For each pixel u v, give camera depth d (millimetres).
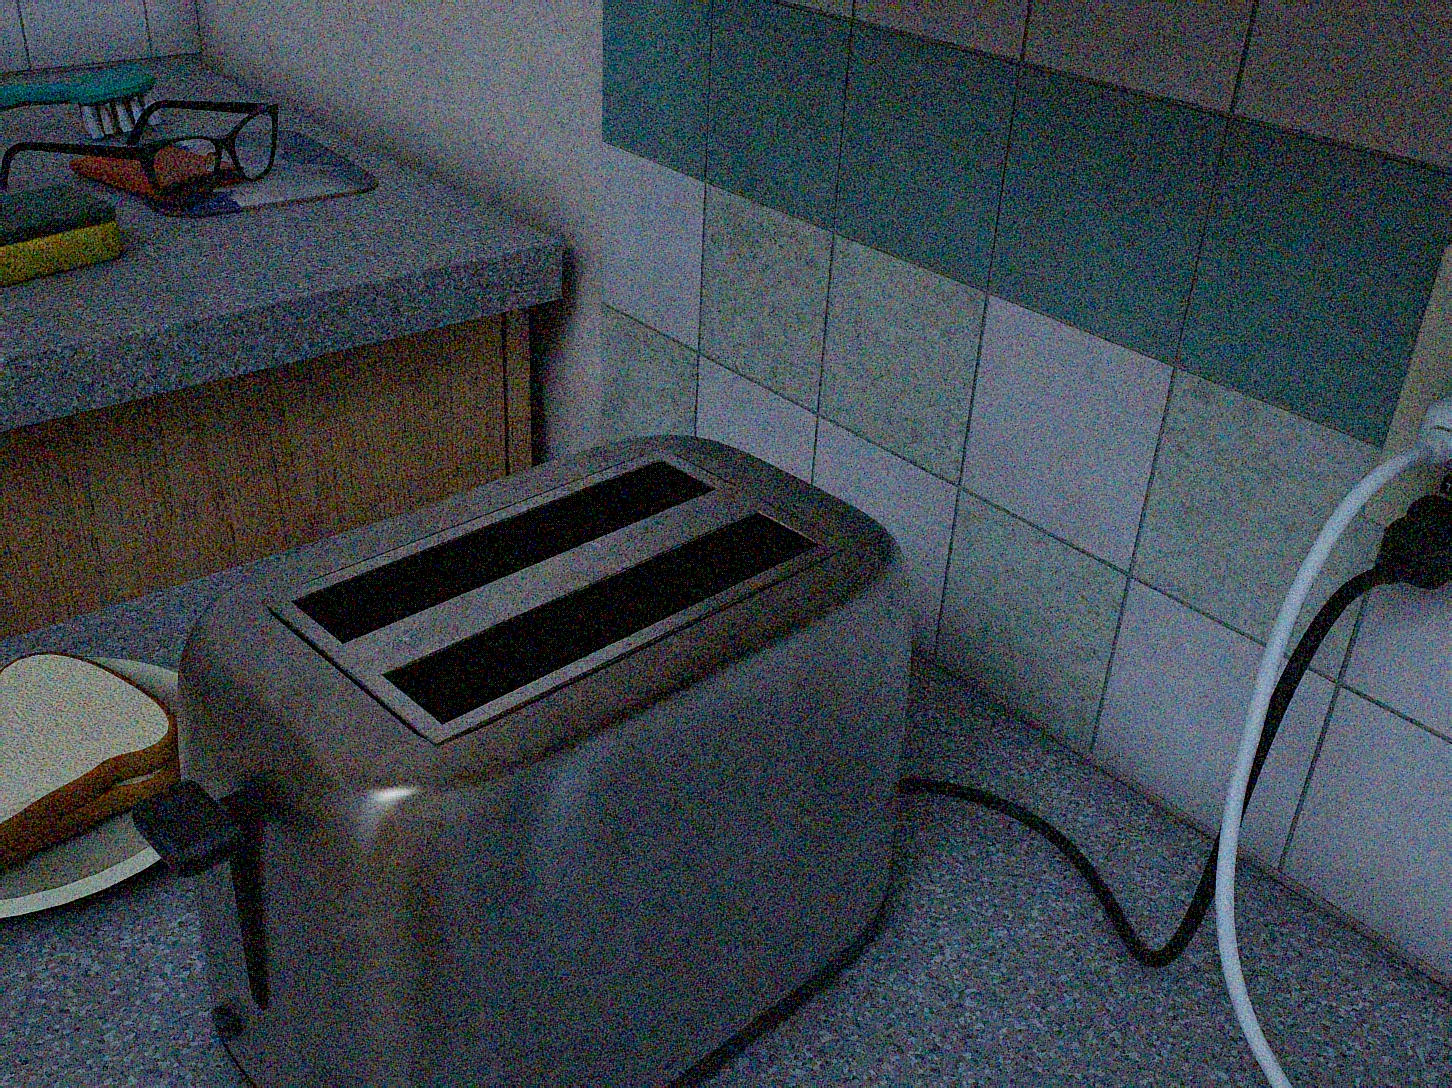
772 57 771
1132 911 648
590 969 471
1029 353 695
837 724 523
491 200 1038
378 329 885
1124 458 669
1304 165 562
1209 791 688
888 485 799
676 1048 528
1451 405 513
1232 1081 569
